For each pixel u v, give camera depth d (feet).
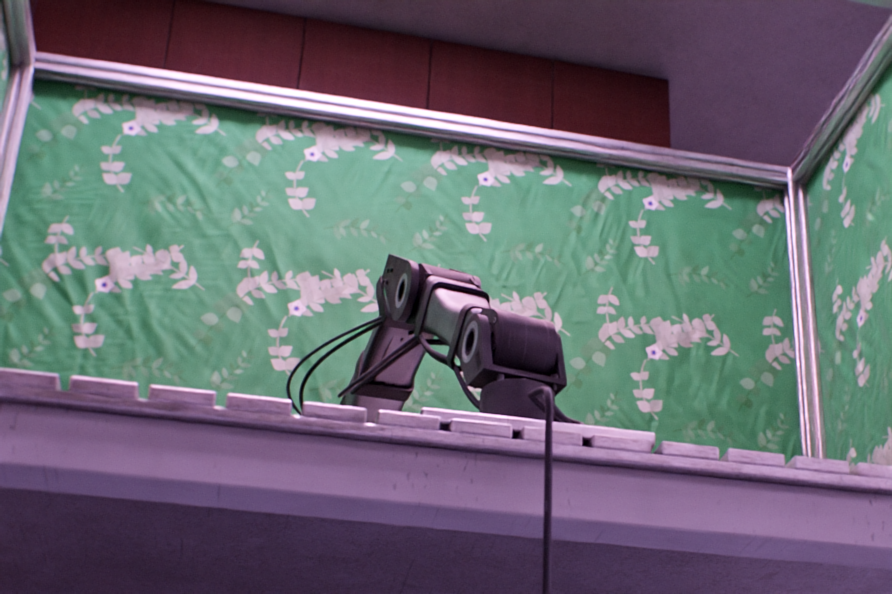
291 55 8.717
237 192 7.087
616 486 3.603
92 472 3.296
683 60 9.300
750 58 9.274
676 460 3.638
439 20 8.968
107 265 6.752
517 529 3.604
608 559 4.279
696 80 9.485
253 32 8.718
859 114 7.228
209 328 6.744
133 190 6.952
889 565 3.835
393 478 3.467
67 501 3.892
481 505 3.493
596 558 4.272
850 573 4.381
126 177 6.972
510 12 8.895
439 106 8.835
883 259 6.756
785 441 7.249
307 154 7.277
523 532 3.624
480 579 4.462
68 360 6.507
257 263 6.949
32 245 6.701
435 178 7.403
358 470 3.454
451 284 4.663
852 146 7.273
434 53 8.996
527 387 3.896
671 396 7.198
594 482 3.593
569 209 7.524
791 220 7.744
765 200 7.865
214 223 6.983
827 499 3.735
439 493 3.480
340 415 3.467
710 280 7.552
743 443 7.184
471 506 3.486
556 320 7.221
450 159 7.475
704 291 7.513
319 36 8.829
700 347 7.362
